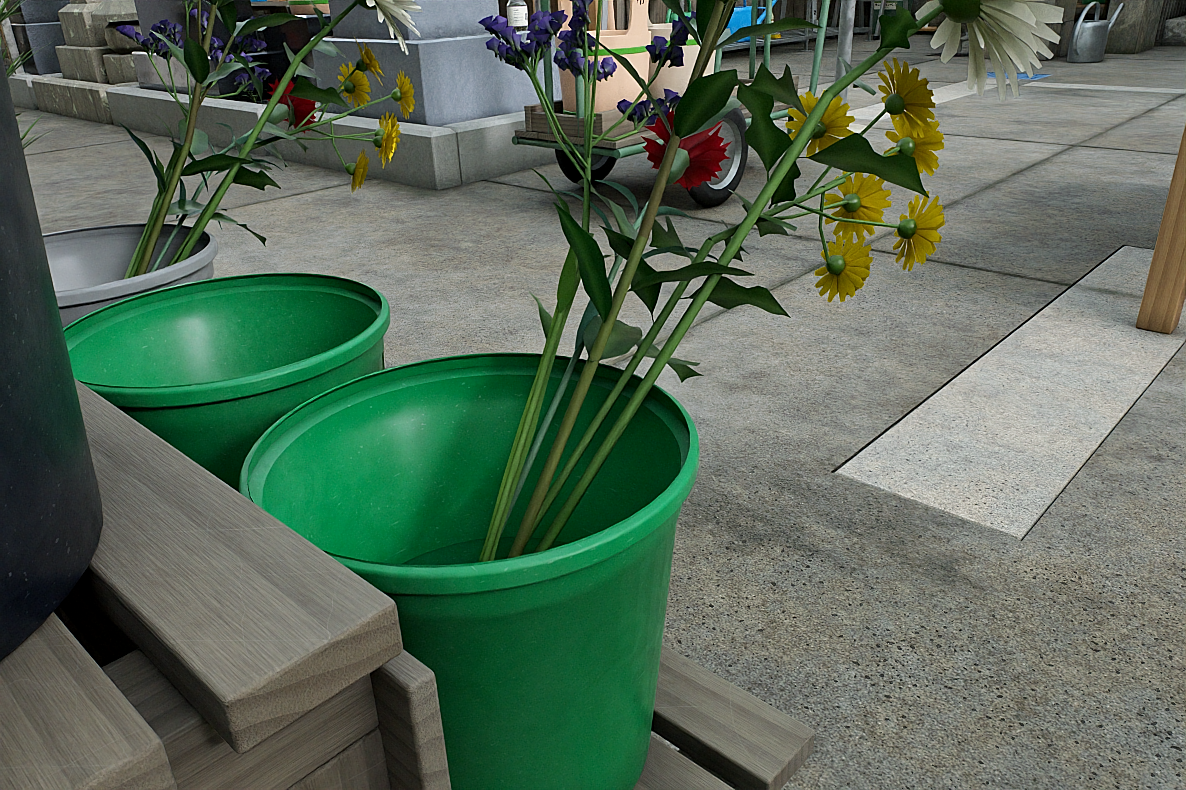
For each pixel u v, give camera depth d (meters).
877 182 0.547
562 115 2.090
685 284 0.474
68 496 0.237
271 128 0.787
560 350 1.428
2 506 0.210
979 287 1.630
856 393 1.248
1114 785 0.646
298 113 0.889
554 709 0.383
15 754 0.190
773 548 0.923
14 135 0.220
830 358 1.362
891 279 1.689
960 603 0.834
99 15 4.064
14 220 0.213
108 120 4.029
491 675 0.362
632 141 2.036
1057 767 0.662
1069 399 1.208
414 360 1.412
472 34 2.753
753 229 2.055
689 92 0.410
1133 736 0.686
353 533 0.494
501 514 0.463
